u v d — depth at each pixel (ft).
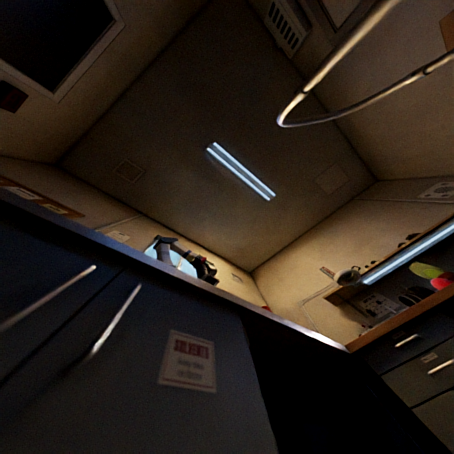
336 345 2.056
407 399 1.627
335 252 5.403
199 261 2.417
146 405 0.525
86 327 0.611
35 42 2.593
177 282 1.230
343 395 1.858
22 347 0.471
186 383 0.654
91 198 4.456
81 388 0.472
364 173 6.611
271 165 5.890
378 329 2.131
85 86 3.630
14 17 2.264
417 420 2.254
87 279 0.787
